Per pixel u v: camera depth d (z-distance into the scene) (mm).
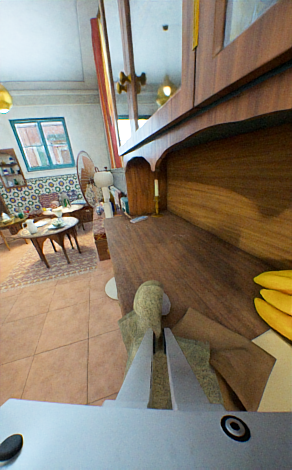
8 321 1380
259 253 476
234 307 331
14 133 3327
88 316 1365
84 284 1765
